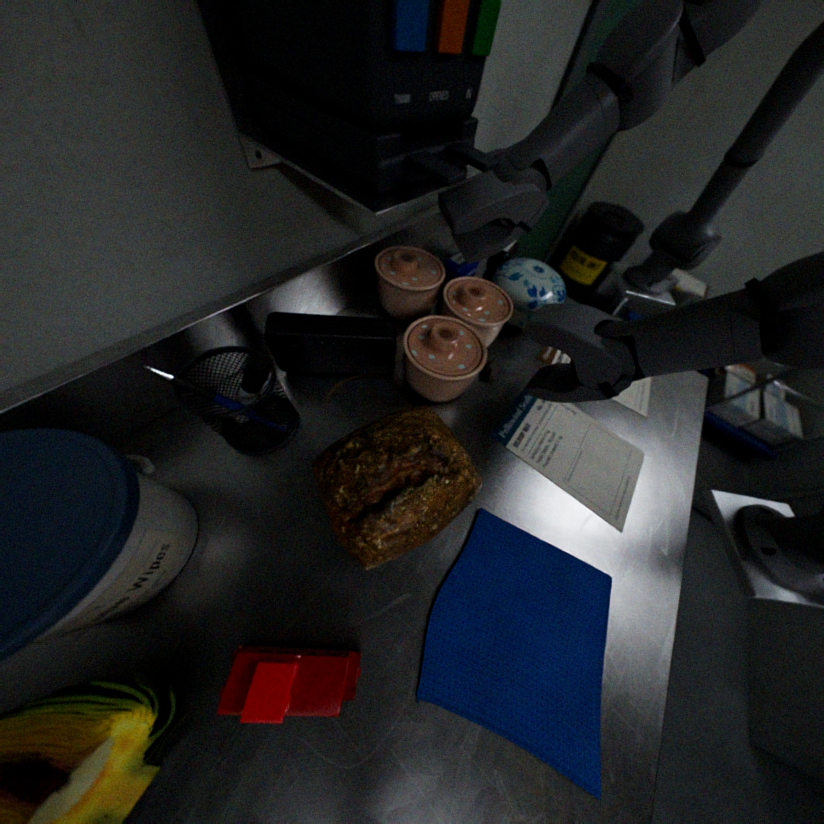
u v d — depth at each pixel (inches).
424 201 19.61
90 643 8.47
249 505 11.16
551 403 16.91
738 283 66.71
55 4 5.93
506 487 13.60
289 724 8.37
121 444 11.44
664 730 37.44
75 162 7.30
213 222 10.49
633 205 68.65
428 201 19.96
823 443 54.75
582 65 25.99
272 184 11.31
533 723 9.21
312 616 9.76
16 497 6.48
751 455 63.17
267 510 11.19
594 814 8.57
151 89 7.56
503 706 9.30
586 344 11.11
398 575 10.87
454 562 11.47
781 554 12.90
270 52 7.63
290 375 14.60
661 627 11.65
